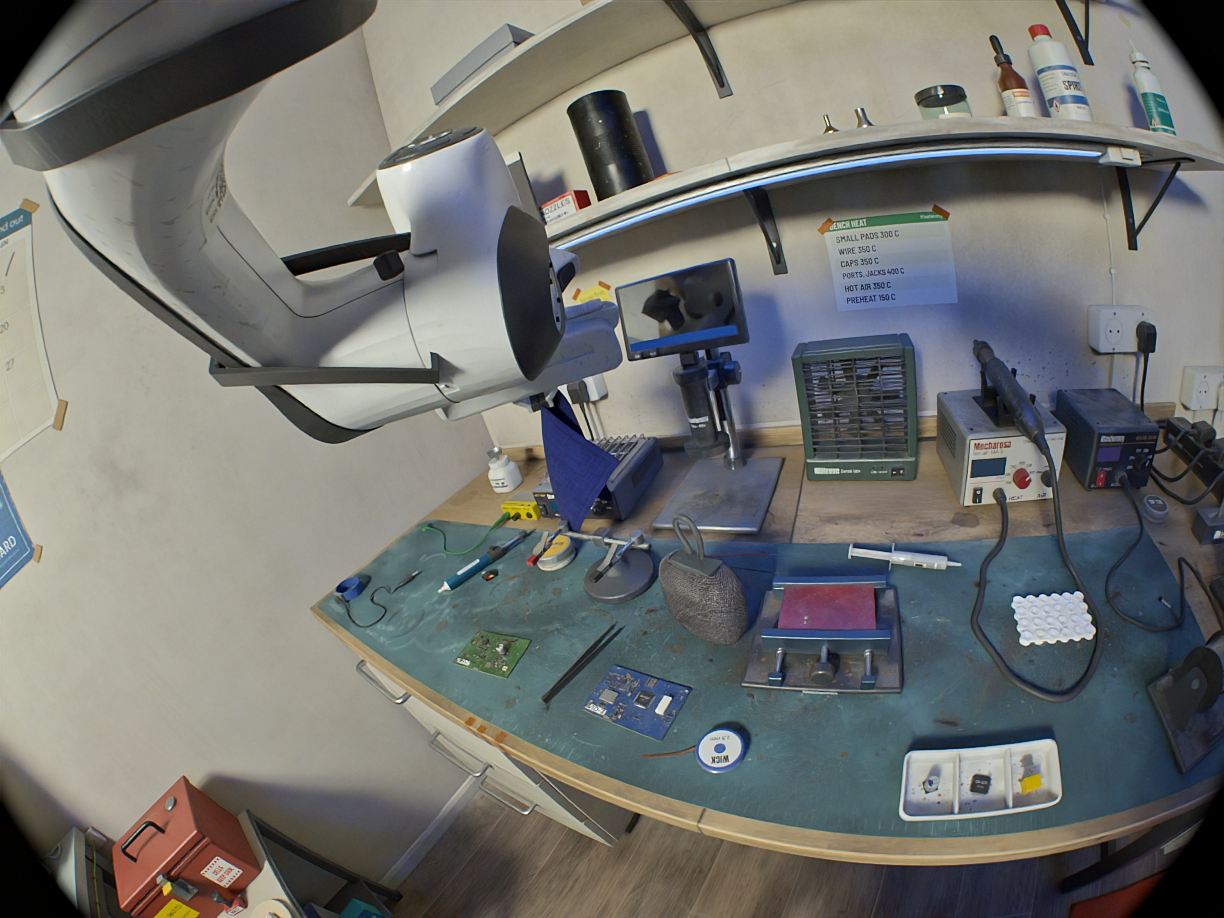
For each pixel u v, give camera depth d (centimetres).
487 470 109.0
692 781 25.4
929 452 53.3
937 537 38.4
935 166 39.6
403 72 68.8
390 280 17.5
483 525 78.5
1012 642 22.7
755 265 62.2
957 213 41.3
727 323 48.4
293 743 56.8
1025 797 11.5
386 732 76.2
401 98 73.2
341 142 70.2
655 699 33.9
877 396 50.0
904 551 37.1
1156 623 12.4
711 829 21.3
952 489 44.0
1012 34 18.6
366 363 18.0
